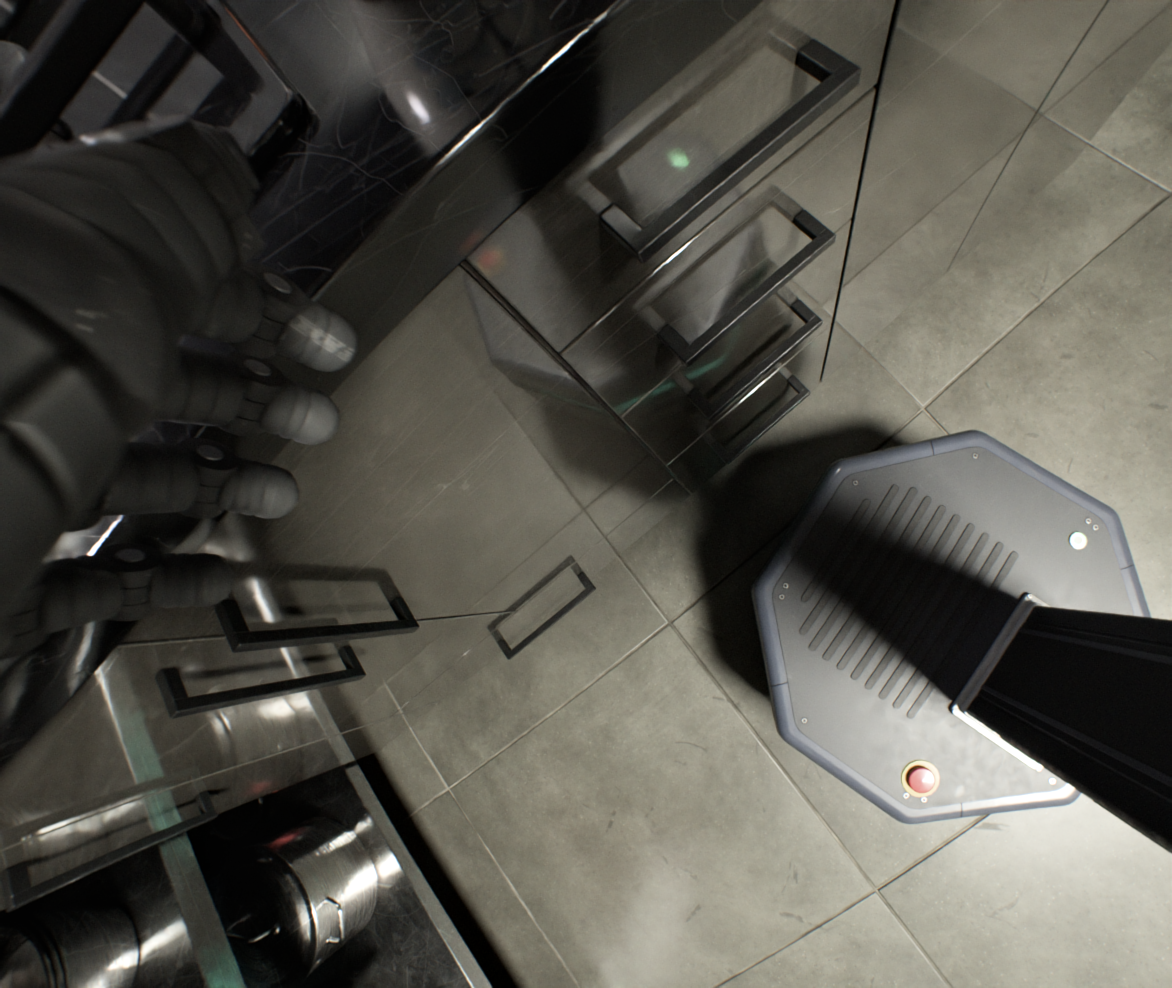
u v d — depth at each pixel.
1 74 0.234
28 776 0.320
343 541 0.352
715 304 0.417
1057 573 0.598
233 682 0.403
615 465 0.567
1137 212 0.823
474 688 1.083
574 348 0.347
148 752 0.401
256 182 0.080
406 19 0.167
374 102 0.165
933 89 0.345
